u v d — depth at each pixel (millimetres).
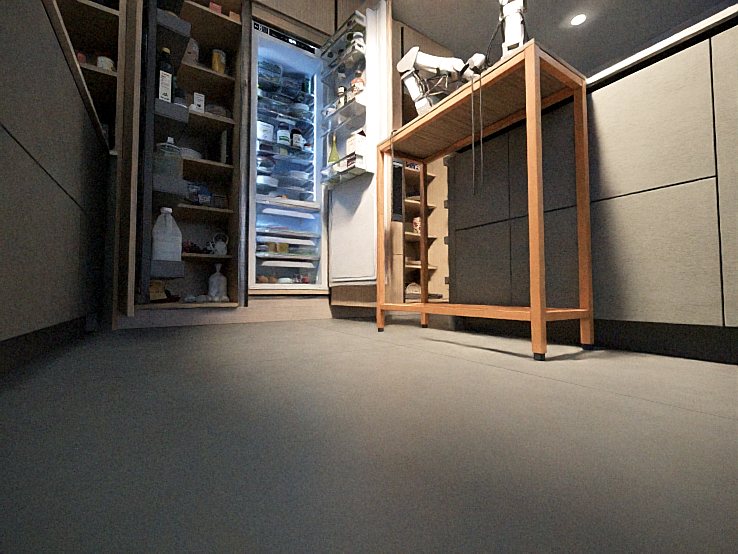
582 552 240
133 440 423
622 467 356
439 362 885
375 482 329
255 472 347
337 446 405
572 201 1150
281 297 2154
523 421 482
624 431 447
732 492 311
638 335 1031
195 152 2133
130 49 1466
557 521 272
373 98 1909
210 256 2089
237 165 2080
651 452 389
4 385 673
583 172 1076
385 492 312
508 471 348
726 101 838
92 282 1380
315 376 741
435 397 592
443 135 1483
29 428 460
